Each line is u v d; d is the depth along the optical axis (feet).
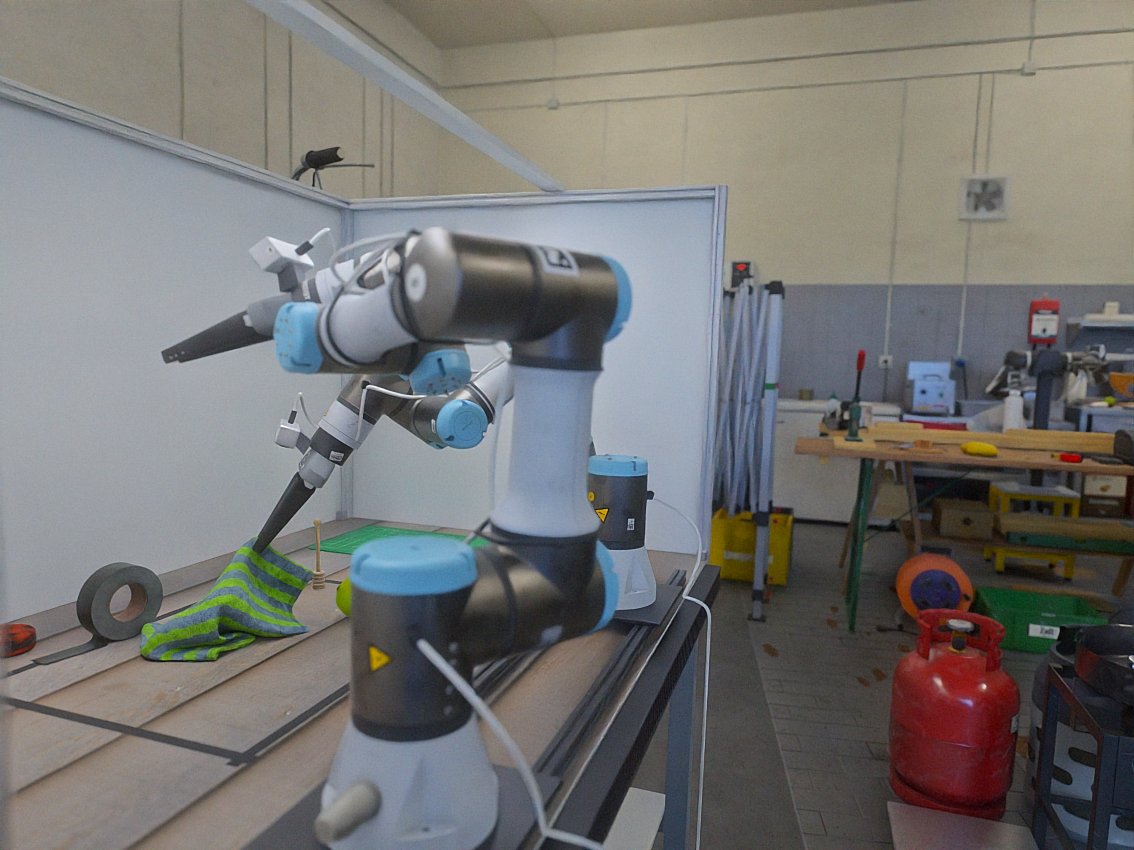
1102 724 5.746
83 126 3.521
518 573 1.904
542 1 18.588
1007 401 11.982
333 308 2.110
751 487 10.816
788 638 10.180
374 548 1.808
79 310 3.559
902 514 11.790
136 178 3.806
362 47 2.766
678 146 19.939
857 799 6.433
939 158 18.108
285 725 2.495
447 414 3.117
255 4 2.384
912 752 6.295
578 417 1.948
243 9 14.412
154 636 2.962
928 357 18.556
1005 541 11.861
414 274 1.698
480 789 1.801
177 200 4.053
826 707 8.155
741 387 10.895
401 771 1.706
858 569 10.427
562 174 20.959
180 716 2.534
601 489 3.523
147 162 3.861
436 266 1.654
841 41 18.536
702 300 4.736
